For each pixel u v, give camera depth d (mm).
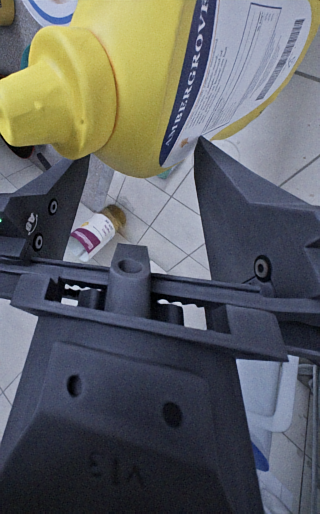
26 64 378
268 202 63
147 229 491
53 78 57
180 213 398
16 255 69
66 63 54
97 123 61
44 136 63
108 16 56
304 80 203
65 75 56
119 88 60
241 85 96
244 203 66
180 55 60
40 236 82
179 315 54
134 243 561
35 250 79
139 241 540
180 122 82
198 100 80
